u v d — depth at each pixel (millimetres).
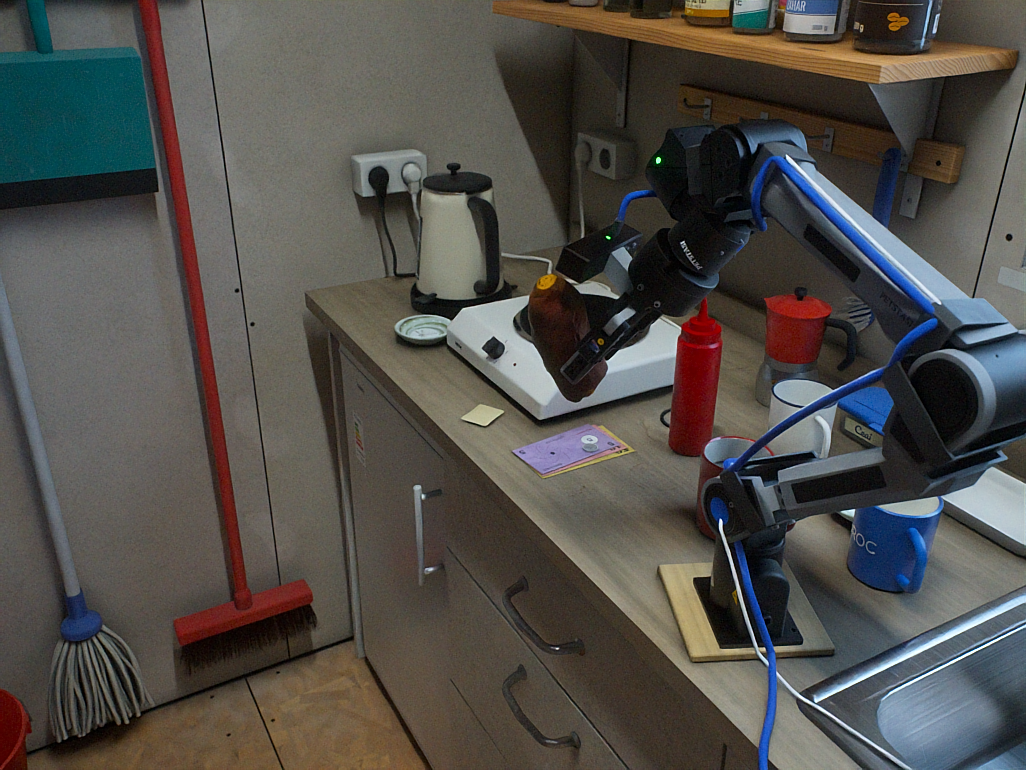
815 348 1287
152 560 1850
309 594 1959
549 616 1133
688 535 1058
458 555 1362
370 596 1936
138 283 1627
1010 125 1116
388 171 1719
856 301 1307
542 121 1889
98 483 1734
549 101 1879
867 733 804
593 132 1819
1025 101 1095
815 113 1355
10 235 1503
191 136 1575
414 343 1518
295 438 1898
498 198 1909
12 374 1526
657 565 1009
